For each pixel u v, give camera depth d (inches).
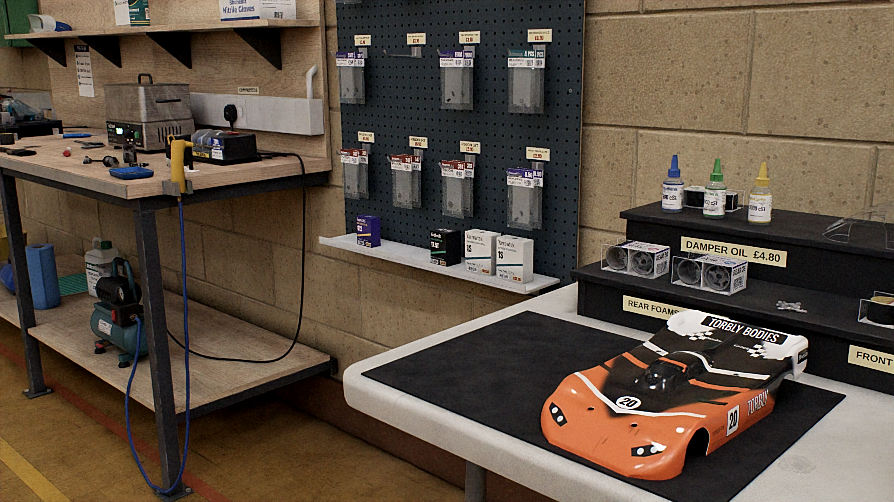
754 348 39.52
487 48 72.14
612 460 32.47
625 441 32.72
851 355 40.13
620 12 63.51
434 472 88.73
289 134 95.89
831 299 44.43
